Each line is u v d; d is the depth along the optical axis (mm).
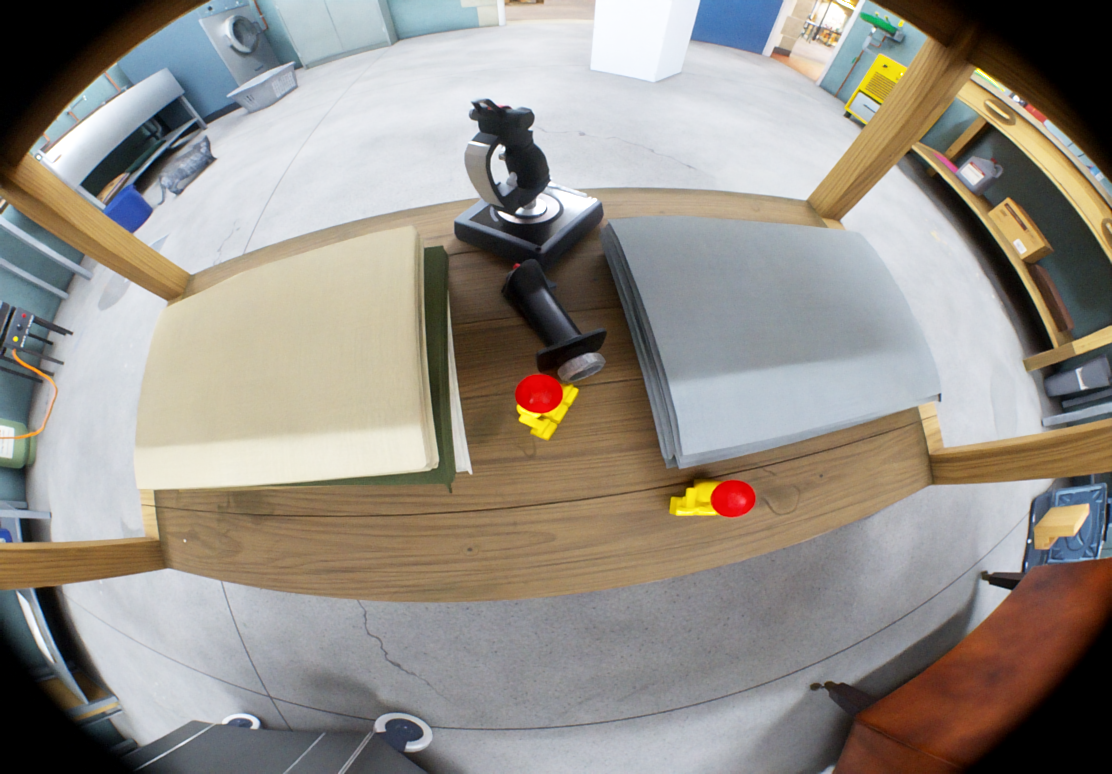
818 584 537
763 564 561
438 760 386
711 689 467
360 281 342
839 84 1308
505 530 394
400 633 520
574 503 404
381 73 1318
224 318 339
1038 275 569
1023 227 546
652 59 1015
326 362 319
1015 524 508
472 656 508
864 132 338
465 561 381
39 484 521
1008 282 856
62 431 614
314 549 379
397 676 482
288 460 290
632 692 475
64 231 185
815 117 1172
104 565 215
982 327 747
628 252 409
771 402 347
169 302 510
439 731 429
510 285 425
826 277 403
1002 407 648
